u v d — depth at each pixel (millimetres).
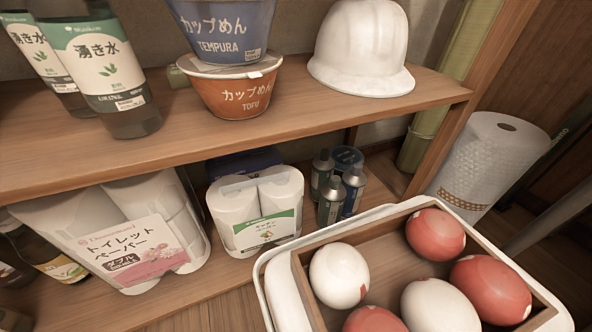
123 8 479
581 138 666
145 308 529
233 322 592
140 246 453
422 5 765
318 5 632
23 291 552
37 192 243
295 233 644
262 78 306
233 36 266
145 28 514
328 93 441
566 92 737
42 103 383
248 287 659
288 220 576
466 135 584
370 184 865
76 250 392
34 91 420
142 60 548
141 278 514
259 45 297
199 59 311
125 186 369
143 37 522
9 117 344
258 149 692
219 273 595
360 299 261
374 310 237
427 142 931
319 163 688
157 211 423
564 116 754
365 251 359
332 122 356
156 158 275
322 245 317
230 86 292
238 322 592
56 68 292
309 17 642
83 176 252
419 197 464
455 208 673
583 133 659
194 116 358
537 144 508
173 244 493
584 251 770
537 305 271
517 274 264
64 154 277
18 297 542
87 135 310
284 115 367
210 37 264
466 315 227
